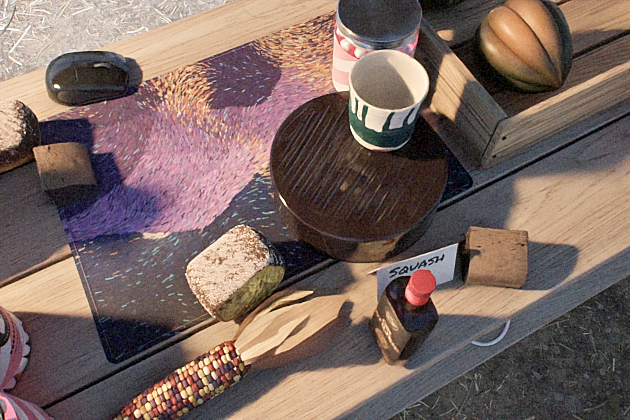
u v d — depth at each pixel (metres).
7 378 0.549
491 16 0.696
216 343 0.594
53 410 0.559
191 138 0.724
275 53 0.799
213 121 0.738
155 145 0.718
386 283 0.596
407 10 0.655
